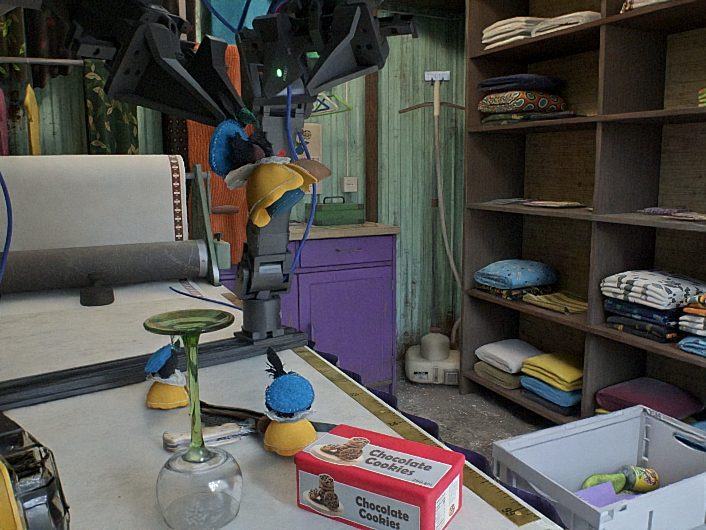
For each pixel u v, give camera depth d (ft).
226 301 4.280
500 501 1.682
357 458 1.625
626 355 7.338
